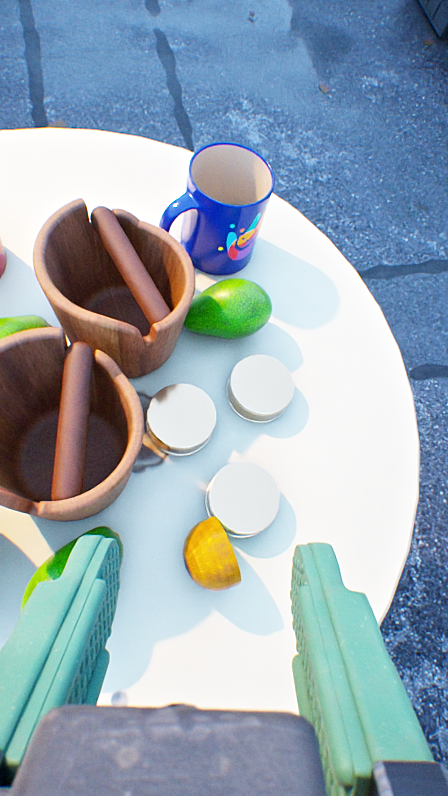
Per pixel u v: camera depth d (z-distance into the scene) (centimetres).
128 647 37.1
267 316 45.9
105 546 13.9
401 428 48.3
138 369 43.5
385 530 43.9
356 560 42.4
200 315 45.6
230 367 48.0
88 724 5.3
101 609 13.3
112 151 57.0
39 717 8.8
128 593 38.6
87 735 5.1
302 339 50.7
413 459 47.1
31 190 53.0
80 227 39.7
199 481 43.0
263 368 46.0
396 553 43.2
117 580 15.3
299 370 49.1
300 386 48.4
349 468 45.7
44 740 5.1
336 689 9.5
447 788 7.6
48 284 34.8
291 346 50.1
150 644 37.4
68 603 11.5
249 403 44.3
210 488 40.6
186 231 49.1
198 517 41.8
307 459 45.4
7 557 38.2
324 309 52.7
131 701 35.7
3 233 50.2
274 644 38.7
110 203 53.9
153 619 38.1
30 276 48.7
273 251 54.8
